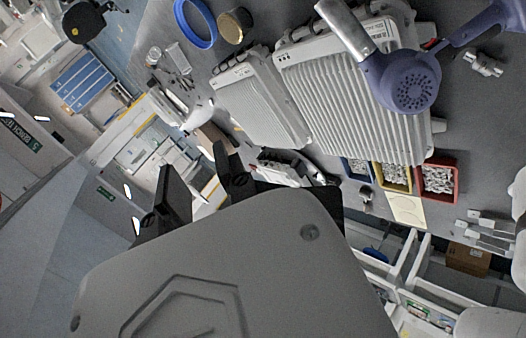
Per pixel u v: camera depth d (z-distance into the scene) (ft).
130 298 0.182
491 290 5.710
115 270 0.214
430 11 0.913
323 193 0.308
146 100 5.284
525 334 0.624
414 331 6.346
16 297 2.530
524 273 0.800
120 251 13.302
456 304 4.678
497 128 1.079
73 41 6.814
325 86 1.434
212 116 4.137
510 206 1.360
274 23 1.625
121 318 0.168
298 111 2.195
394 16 0.867
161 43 3.055
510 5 0.536
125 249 14.210
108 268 0.219
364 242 9.878
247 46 1.827
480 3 0.727
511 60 0.791
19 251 3.358
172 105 5.118
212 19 1.962
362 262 7.087
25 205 4.690
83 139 21.245
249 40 1.949
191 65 3.040
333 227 0.195
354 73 1.186
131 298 0.182
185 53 2.866
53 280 6.382
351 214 10.654
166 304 0.173
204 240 0.213
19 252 3.339
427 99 0.789
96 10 6.980
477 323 0.865
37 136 11.237
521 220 0.973
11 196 7.767
